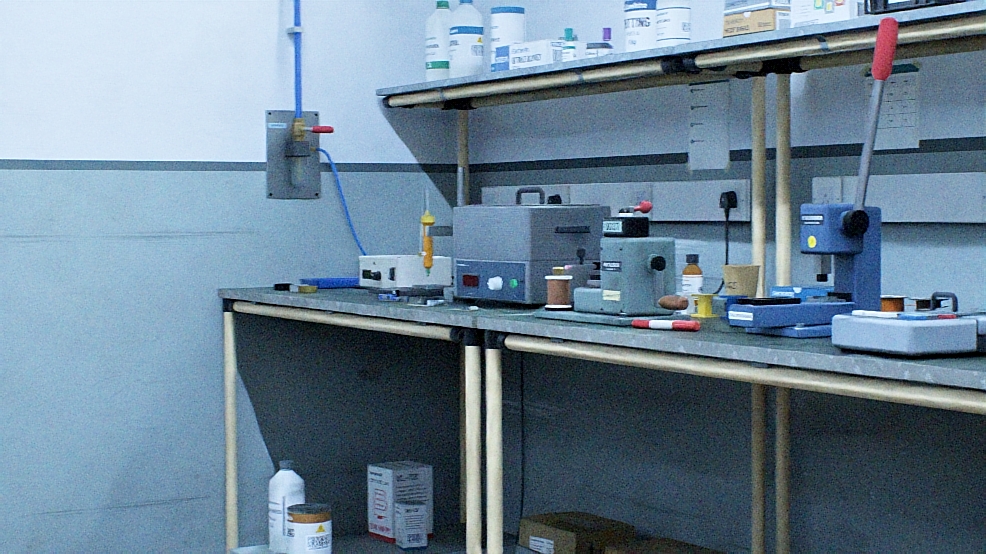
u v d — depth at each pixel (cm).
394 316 343.5
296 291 413.1
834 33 296.6
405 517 425.8
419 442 465.8
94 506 421.3
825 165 342.3
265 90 440.1
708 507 379.3
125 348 423.9
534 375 444.0
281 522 423.6
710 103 374.7
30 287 411.7
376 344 458.3
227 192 435.9
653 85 382.0
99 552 422.3
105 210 420.2
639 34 359.8
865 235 266.5
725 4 327.5
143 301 425.8
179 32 428.2
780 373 238.7
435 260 415.6
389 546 431.8
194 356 432.9
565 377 430.6
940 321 222.4
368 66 454.5
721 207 361.4
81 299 418.0
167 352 429.3
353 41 452.1
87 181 417.8
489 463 312.1
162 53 426.2
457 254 357.4
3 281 408.5
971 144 307.6
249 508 441.7
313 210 447.9
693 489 384.1
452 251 468.9
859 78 333.0
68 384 417.1
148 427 427.5
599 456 417.8
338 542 437.4
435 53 440.6
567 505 431.3
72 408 417.8
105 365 421.5
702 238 378.8
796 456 352.4
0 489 409.7
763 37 309.7
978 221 302.1
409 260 412.1
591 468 421.1
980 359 220.3
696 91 379.1
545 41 385.7
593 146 416.7
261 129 439.9
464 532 449.9
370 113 455.2
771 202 357.4
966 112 308.5
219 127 434.3
